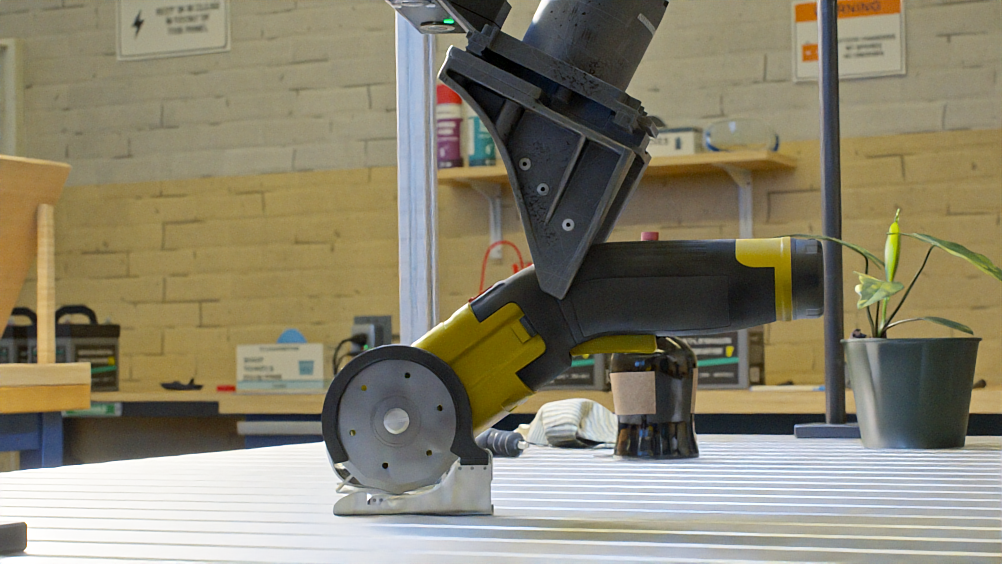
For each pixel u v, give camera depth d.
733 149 4.412
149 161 5.096
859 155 4.288
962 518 0.888
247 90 4.973
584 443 1.602
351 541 0.817
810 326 4.324
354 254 4.825
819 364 4.312
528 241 0.940
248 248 4.958
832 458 1.400
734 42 4.418
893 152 4.255
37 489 1.186
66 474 1.340
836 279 1.742
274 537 0.841
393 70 4.793
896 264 1.592
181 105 5.058
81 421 5.165
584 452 1.535
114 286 5.132
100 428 5.138
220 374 4.983
